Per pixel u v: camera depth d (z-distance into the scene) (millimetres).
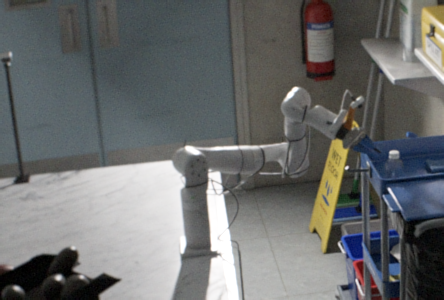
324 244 5086
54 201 3958
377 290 4002
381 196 3455
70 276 2924
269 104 5599
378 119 5787
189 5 5275
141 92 5408
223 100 5538
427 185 3404
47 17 5112
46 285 2761
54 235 3700
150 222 3782
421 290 3372
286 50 5494
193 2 5273
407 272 3399
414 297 3405
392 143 3717
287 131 3571
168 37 5319
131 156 5542
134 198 3968
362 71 5646
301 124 3539
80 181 4122
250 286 4823
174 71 5404
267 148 3663
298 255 5084
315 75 5422
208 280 3399
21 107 5275
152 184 4080
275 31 5436
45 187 4078
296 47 5500
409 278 3397
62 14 5125
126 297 3305
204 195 3493
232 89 5523
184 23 5309
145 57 5334
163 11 5254
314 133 5732
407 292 3427
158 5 5234
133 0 5190
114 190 4037
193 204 3482
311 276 4900
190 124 5549
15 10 5050
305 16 5322
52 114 5335
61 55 5215
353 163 5863
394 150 3730
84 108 5366
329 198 5087
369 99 5390
